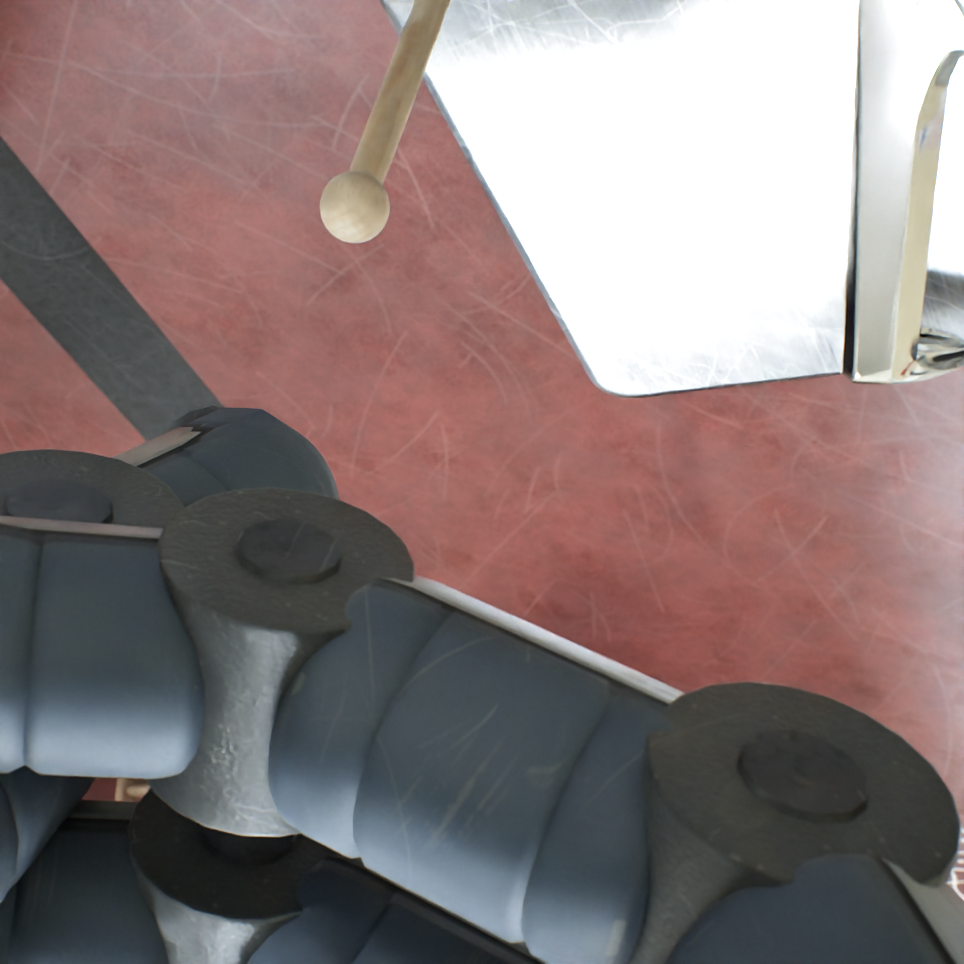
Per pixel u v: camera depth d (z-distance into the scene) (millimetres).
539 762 93
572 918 92
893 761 95
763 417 1833
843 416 1803
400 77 310
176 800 105
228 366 1970
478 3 386
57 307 1949
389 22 1499
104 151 1717
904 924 83
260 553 102
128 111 1662
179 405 2057
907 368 426
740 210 420
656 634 2255
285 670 99
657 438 1904
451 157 1616
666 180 417
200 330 1925
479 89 406
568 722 94
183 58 1589
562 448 1959
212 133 1661
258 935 109
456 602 102
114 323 1950
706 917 87
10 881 106
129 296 1902
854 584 2057
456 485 2069
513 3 384
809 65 380
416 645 98
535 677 96
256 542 103
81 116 1683
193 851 113
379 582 102
